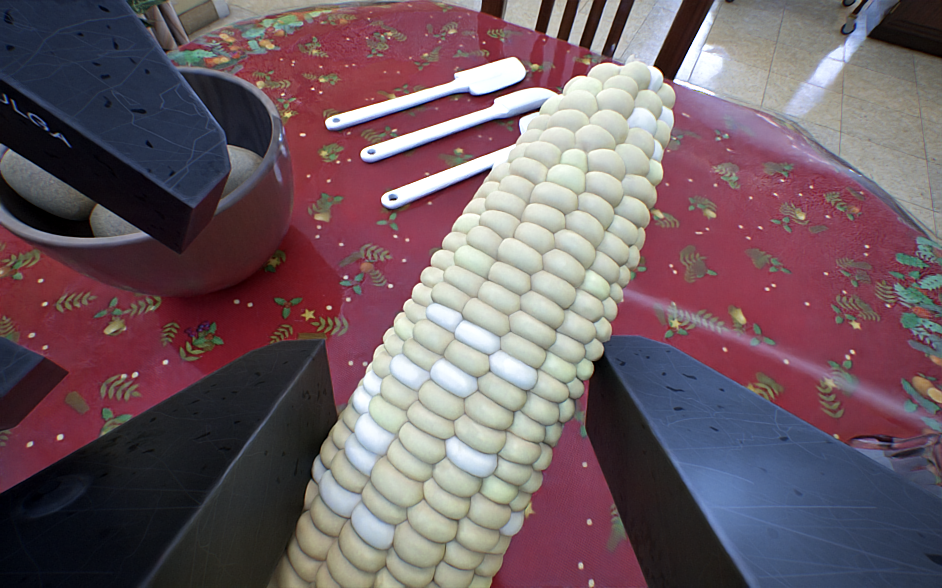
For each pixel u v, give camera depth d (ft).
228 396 0.241
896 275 1.214
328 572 0.239
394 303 1.072
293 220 1.201
